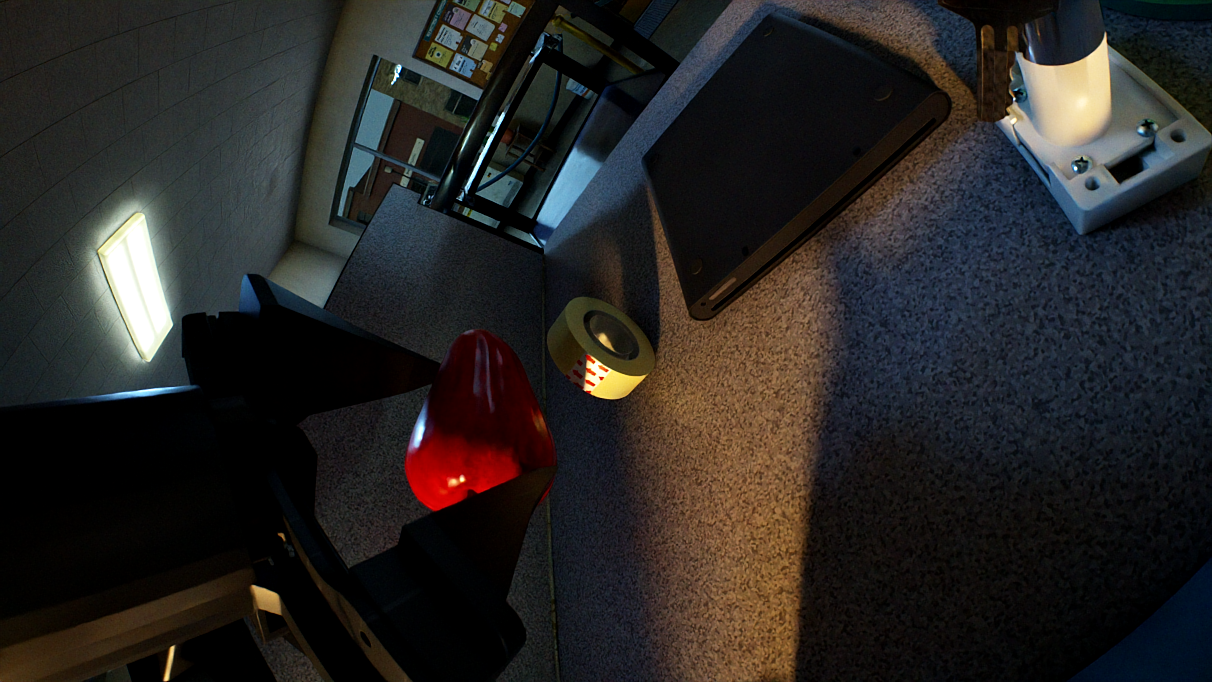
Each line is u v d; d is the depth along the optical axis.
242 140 2.600
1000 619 0.054
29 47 0.485
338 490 0.182
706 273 0.174
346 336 0.123
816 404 0.125
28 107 0.593
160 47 1.190
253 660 0.082
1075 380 0.059
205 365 0.097
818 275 0.140
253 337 0.101
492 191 5.011
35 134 0.676
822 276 0.138
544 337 0.351
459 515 0.072
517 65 0.797
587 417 0.249
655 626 0.144
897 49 0.125
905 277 0.109
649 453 0.190
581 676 0.165
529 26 0.762
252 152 2.880
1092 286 0.058
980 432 0.077
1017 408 0.070
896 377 0.103
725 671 0.109
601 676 0.155
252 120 2.614
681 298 0.209
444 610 0.054
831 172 0.128
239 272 3.600
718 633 0.119
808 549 0.107
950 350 0.091
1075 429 0.056
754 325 0.161
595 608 0.179
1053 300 0.067
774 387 0.142
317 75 3.480
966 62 0.097
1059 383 0.062
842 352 0.122
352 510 0.180
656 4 3.390
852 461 0.107
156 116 1.426
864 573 0.089
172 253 2.142
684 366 0.190
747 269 0.160
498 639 0.051
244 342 0.101
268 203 3.768
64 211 0.983
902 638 0.072
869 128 0.117
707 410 0.168
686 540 0.151
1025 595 0.052
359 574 0.053
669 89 0.305
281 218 4.386
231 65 1.922
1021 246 0.077
